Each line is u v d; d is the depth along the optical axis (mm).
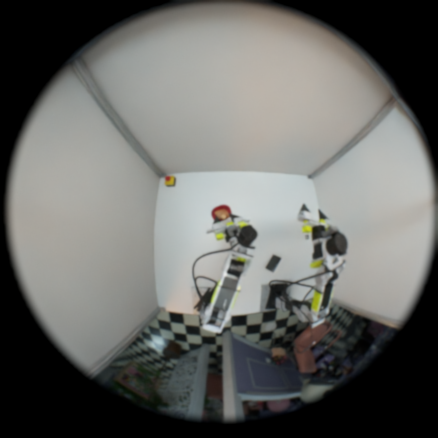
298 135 483
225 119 438
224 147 629
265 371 508
